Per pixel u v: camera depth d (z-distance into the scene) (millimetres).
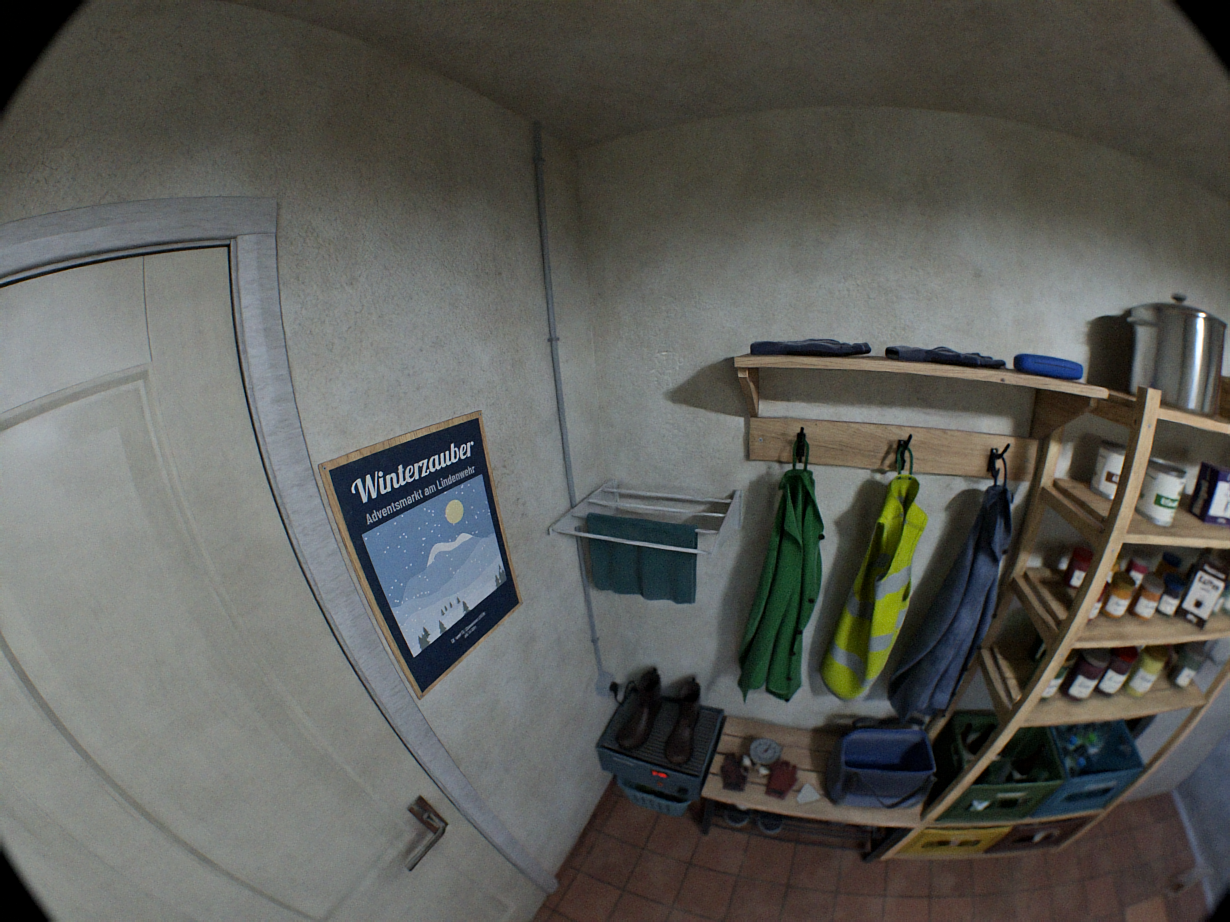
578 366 983
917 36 268
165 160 135
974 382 663
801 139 627
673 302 905
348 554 453
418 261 507
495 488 732
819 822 1122
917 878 747
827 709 1138
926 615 832
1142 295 348
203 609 268
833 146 605
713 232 800
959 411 701
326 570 414
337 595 428
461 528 655
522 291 748
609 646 1293
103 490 163
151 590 209
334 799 381
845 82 461
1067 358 524
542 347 836
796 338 818
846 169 617
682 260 856
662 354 967
